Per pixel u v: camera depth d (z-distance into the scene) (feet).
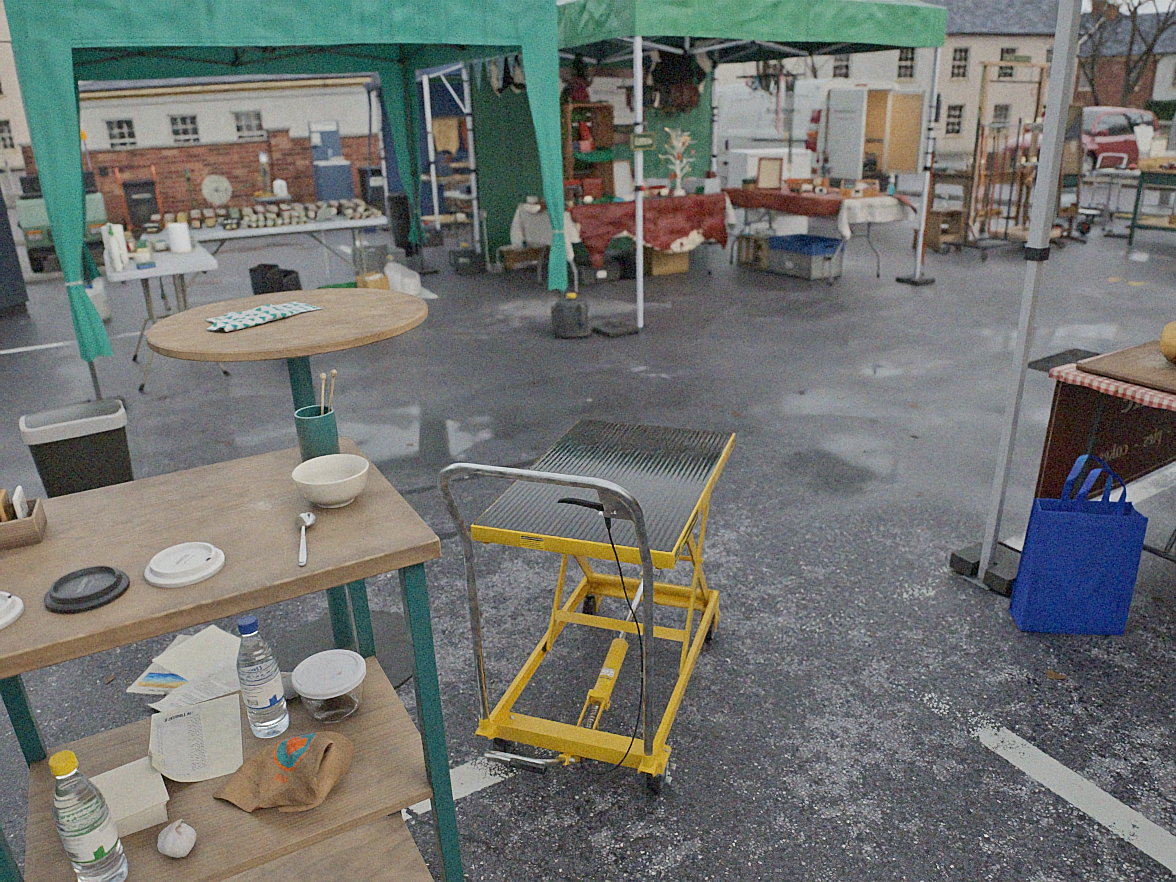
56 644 2.988
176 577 3.339
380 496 4.092
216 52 22.935
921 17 21.308
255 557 3.548
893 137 39.239
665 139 29.883
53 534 3.790
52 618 3.128
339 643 7.944
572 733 6.499
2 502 3.645
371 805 4.079
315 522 3.845
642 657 5.669
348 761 4.337
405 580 3.726
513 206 27.793
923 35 21.587
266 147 44.249
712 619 8.078
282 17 14.819
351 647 7.982
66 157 13.809
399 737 4.537
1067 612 7.974
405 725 4.627
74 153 13.838
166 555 3.501
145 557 3.568
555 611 7.490
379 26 15.705
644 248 26.223
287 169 44.959
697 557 7.269
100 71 21.663
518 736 6.402
